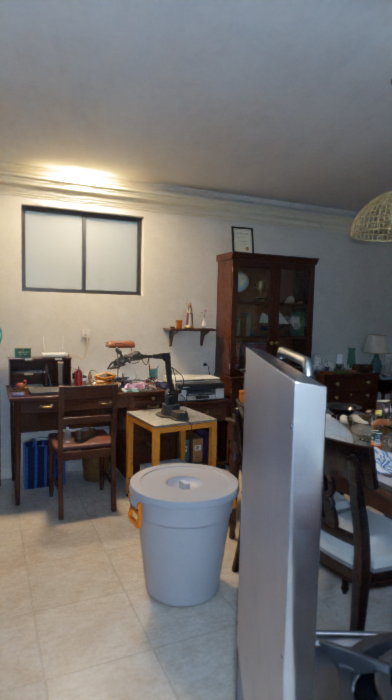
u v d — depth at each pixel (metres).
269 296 4.288
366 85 2.218
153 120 2.686
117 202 3.921
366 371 4.730
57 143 3.098
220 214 4.315
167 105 2.485
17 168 3.581
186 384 3.889
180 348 4.301
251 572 0.979
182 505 2.044
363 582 1.710
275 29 1.798
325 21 1.741
